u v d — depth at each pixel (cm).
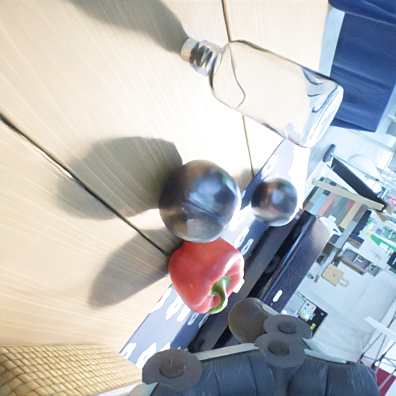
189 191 28.9
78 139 21.4
